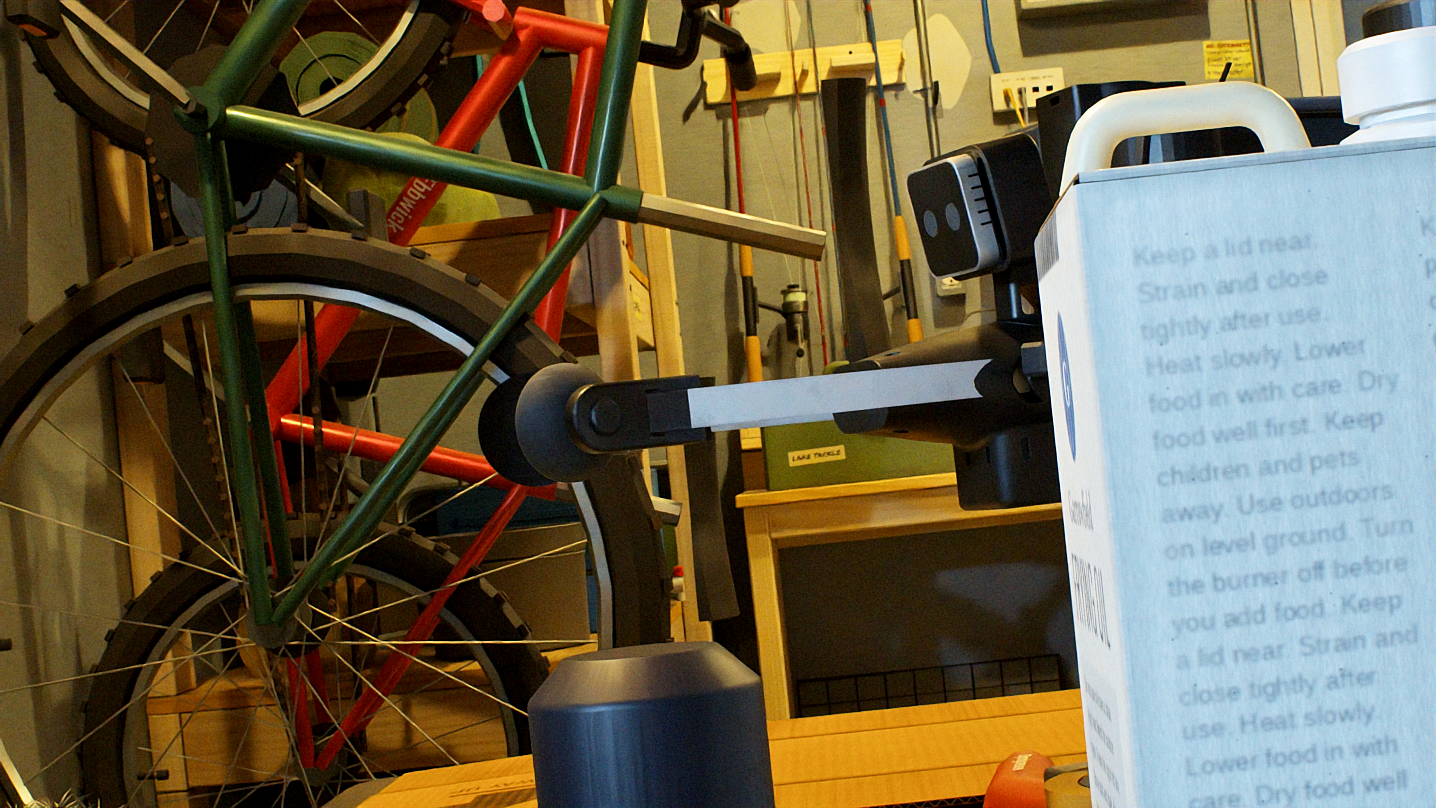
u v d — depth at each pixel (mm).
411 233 2316
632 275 3228
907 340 4160
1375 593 517
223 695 2564
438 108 4155
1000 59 4163
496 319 1874
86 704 2312
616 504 1866
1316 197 519
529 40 2305
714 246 4176
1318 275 519
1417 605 516
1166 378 521
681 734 557
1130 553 521
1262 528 519
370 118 2308
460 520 3298
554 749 565
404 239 2313
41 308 2355
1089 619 604
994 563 4147
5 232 2264
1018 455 821
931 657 4148
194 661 2797
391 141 1891
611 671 564
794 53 4159
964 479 845
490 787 1408
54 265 2411
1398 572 517
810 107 4174
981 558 4148
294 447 2367
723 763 561
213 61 1953
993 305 4155
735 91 4141
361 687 2362
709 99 4163
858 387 779
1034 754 1082
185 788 2564
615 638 1882
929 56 4156
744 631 4161
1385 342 518
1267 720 518
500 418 803
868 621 4153
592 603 2954
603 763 557
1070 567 655
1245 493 519
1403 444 517
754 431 4042
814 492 3612
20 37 2325
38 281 2353
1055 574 4143
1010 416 815
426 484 4187
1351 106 587
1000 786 1008
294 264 1882
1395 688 516
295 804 3233
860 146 1875
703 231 1883
